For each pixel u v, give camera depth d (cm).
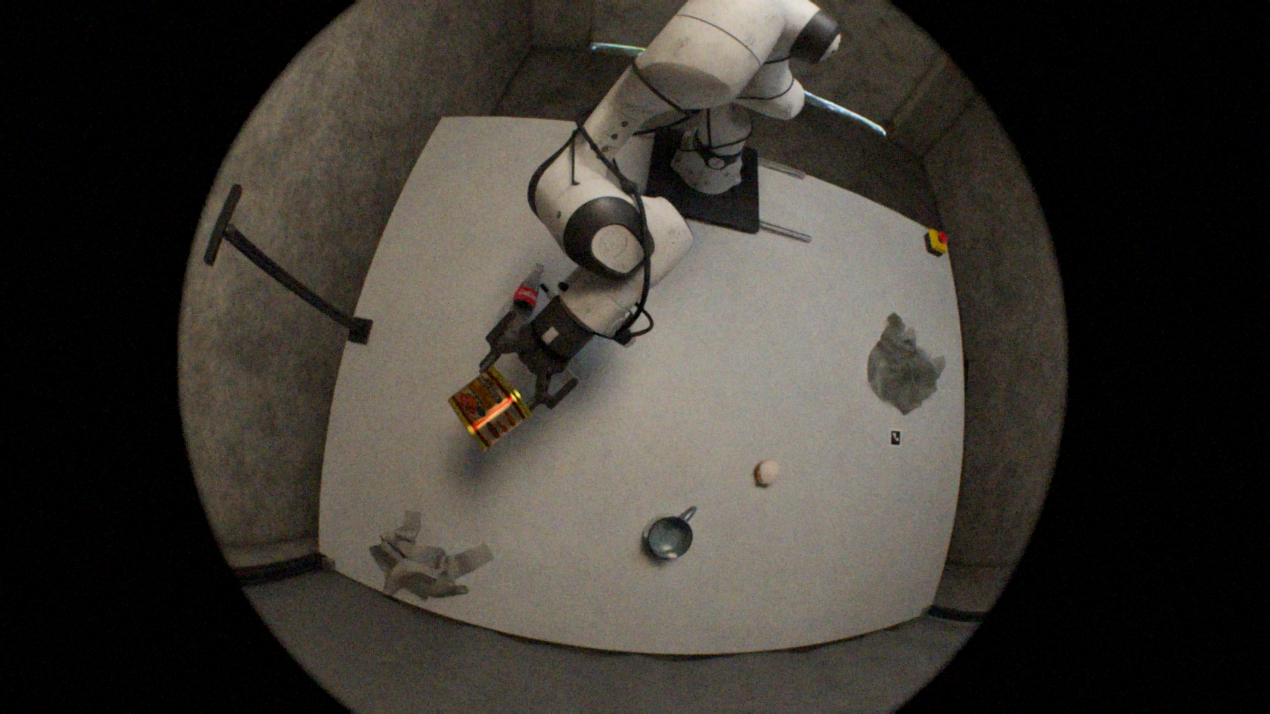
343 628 47.1
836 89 210.9
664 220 45.8
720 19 27.8
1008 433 133.6
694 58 30.7
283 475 82.5
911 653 52.9
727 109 71.1
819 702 45.0
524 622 72.2
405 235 89.8
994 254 154.7
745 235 97.1
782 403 87.9
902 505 84.4
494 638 68.0
